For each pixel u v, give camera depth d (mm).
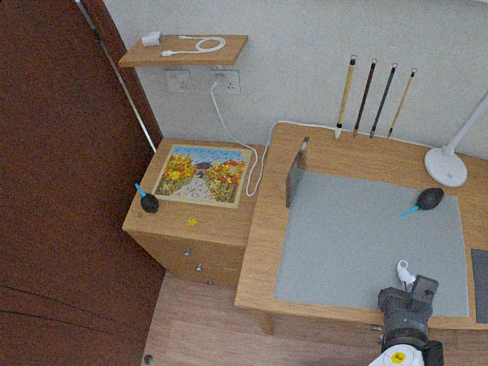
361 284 674
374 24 576
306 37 632
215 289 1386
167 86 791
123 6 555
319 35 623
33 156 526
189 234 834
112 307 938
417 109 797
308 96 812
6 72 446
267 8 564
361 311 649
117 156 848
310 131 876
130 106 847
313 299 650
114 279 942
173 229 837
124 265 1003
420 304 503
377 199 782
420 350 451
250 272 667
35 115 512
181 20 590
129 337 1071
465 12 506
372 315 646
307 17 580
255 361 1256
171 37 620
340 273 682
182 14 576
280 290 653
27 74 481
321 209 753
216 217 866
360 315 644
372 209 766
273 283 661
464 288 689
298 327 1343
